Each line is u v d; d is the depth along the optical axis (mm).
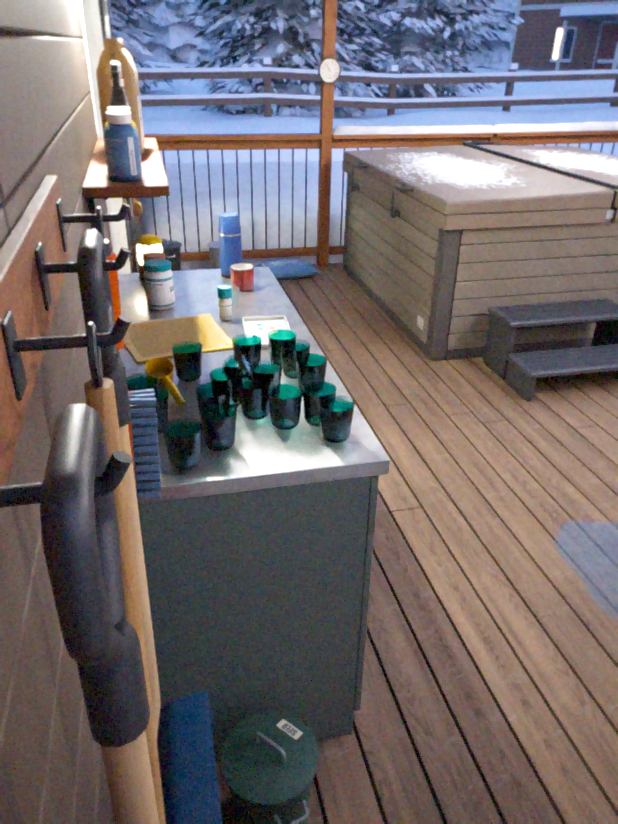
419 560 2492
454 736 1860
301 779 1477
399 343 4338
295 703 1744
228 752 1530
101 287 715
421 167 4592
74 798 772
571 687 2011
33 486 374
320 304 4978
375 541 2583
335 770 1768
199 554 1440
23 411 587
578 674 2054
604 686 2018
